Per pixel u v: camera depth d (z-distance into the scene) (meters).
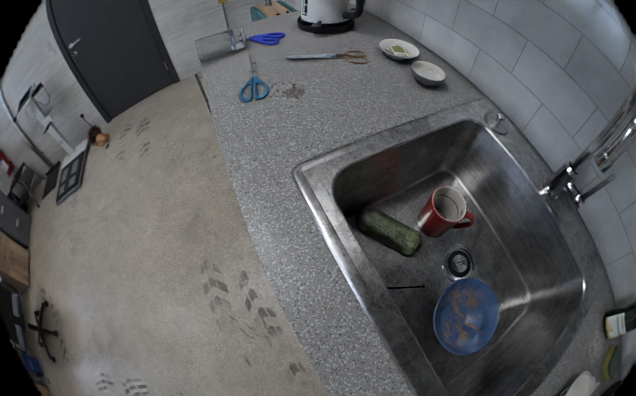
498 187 0.460
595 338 0.204
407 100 0.461
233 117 0.436
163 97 1.899
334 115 0.434
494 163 0.449
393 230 0.460
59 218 1.274
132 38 1.336
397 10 0.595
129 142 1.637
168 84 1.966
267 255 0.316
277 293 0.292
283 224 0.336
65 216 1.287
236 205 1.360
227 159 0.389
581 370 0.181
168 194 1.393
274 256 0.315
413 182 0.563
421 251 0.490
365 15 0.697
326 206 0.347
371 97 0.461
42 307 0.796
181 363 0.923
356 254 0.315
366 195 0.495
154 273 1.148
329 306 0.286
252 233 0.329
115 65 1.417
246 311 1.089
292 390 0.907
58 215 1.287
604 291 0.248
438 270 0.469
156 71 1.767
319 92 0.466
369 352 0.257
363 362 0.251
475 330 0.380
